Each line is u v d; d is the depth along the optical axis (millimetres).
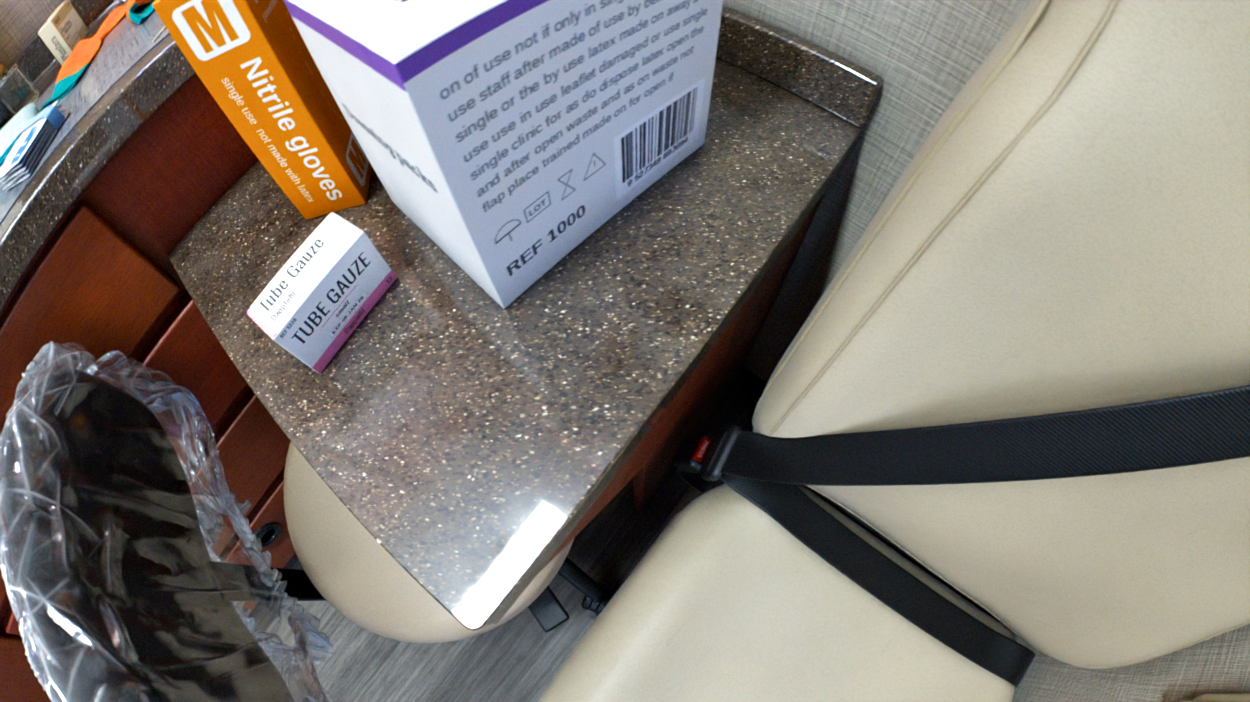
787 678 484
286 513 500
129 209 325
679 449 620
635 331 346
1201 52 94
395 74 172
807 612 500
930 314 271
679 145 384
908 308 277
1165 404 188
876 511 474
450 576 284
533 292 358
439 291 360
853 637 486
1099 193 164
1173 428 186
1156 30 103
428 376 334
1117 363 218
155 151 321
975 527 378
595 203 352
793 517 522
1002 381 285
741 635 502
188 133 343
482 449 315
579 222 353
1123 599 293
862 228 548
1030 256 210
